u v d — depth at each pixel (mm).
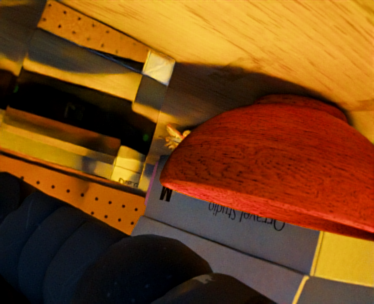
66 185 603
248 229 316
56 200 54
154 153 521
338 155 135
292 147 136
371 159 142
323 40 121
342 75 142
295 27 119
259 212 241
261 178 131
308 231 260
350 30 111
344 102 166
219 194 235
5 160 557
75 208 56
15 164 564
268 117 150
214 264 326
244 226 322
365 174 135
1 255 50
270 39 131
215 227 358
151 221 469
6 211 54
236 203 240
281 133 141
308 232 260
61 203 54
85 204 619
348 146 140
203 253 348
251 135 143
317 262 250
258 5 113
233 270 303
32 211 52
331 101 169
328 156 134
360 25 107
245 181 133
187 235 387
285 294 248
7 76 274
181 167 154
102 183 653
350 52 124
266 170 132
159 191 488
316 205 126
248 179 133
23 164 570
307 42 126
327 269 254
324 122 149
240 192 133
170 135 316
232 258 312
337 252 259
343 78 144
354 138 147
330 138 141
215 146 147
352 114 177
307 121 147
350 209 127
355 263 270
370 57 123
